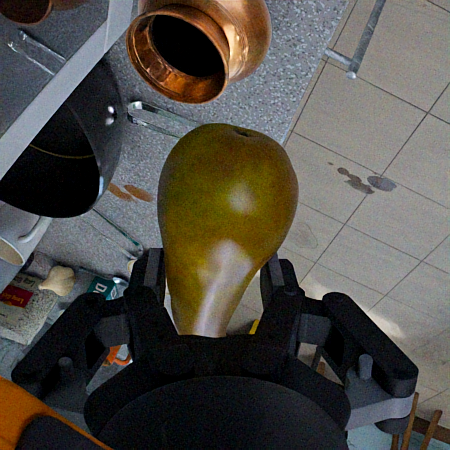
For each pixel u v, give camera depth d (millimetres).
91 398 169
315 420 143
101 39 500
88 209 686
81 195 736
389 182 1987
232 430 127
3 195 758
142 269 255
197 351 196
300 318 232
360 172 1999
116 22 516
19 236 852
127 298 222
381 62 1651
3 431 70
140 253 894
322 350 234
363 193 2070
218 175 225
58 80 450
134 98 656
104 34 501
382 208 2095
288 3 502
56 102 466
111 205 842
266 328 202
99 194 653
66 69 455
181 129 668
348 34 1619
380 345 205
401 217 2096
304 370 191
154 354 179
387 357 198
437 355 2734
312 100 1837
